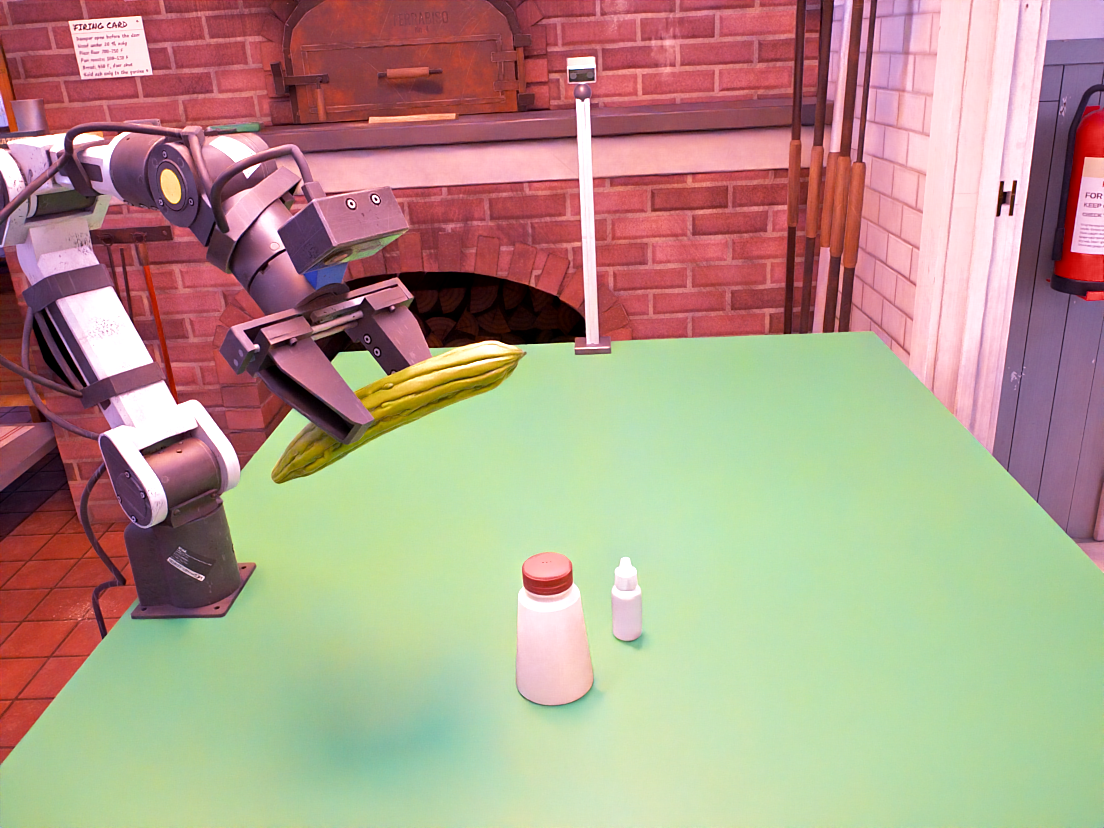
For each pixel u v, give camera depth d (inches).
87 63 97.61
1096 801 22.98
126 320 32.70
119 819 24.14
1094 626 29.66
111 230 94.90
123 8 95.74
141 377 32.15
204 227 24.61
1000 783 23.73
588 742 26.01
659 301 98.02
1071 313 84.67
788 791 23.91
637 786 24.36
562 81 98.57
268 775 25.41
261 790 24.90
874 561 34.05
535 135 90.09
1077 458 90.25
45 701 77.71
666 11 95.96
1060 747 24.79
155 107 99.49
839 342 58.11
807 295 86.88
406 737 26.58
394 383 23.81
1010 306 70.06
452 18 94.83
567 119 89.52
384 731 26.86
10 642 86.12
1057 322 85.00
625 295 97.77
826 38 77.96
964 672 27.92
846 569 33.65
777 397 49.89
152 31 96.60
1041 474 90.90
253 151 25.53
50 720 28.00
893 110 78.27
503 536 37.27
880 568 33.58
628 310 98.39
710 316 98.64
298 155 22.64
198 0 95.48
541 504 39.70
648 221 94.82
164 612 33.00
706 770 24.76
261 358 22.89
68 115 99.77
